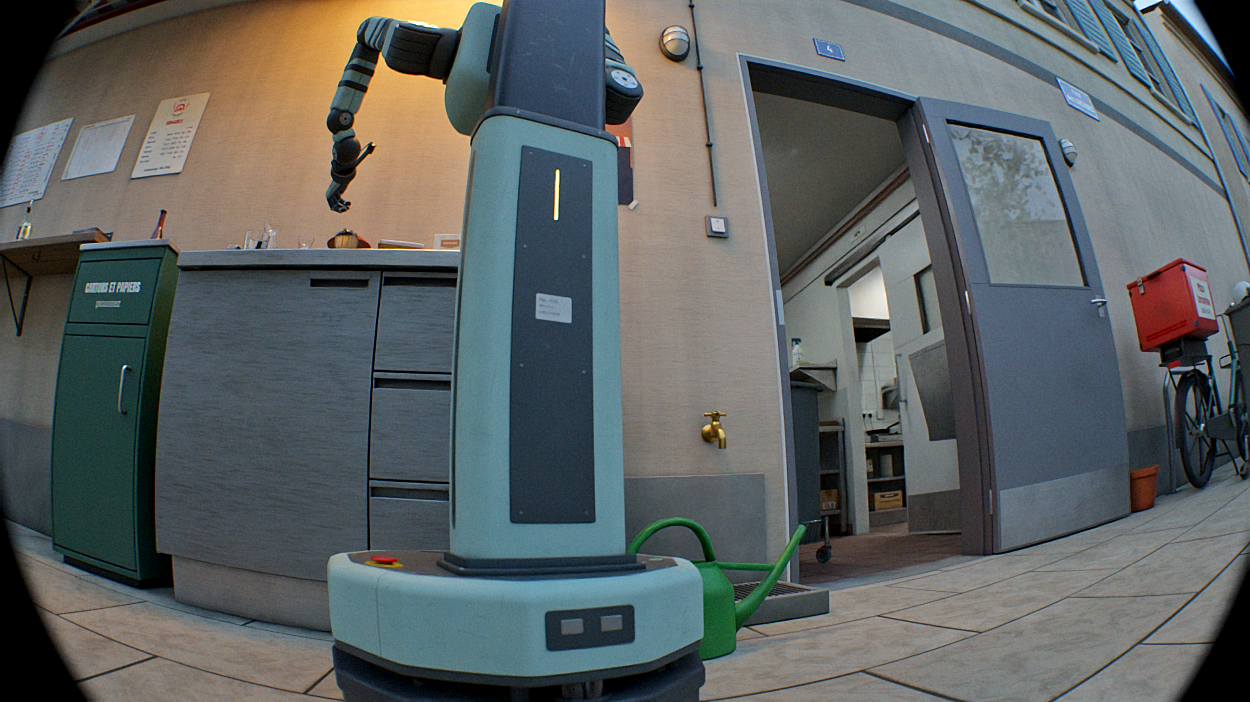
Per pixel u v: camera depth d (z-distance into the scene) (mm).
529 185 768
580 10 924
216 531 1070
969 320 2243
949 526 3200
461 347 705
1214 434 1877
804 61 2436
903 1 2819
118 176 1656
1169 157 3429
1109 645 595
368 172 1884
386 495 1220
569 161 809
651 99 2190
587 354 749
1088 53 3453
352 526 1156
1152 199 3051
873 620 1263
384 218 1853
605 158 844
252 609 1098
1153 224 2950
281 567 1089
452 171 1946
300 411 1196
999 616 1011
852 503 4454
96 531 1018
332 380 1232
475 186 760
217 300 1212
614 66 1189
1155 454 2340
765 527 1812
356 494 1177
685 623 665
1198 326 1829
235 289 1230
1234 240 3612
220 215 1727
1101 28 3826
